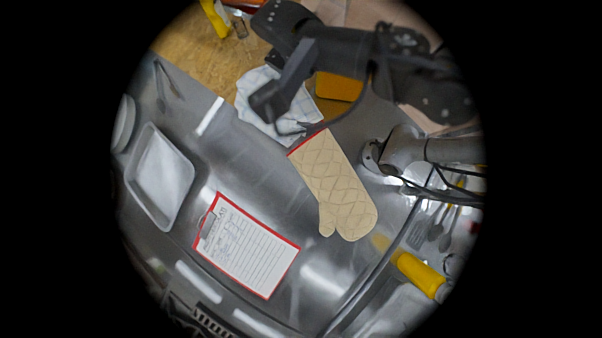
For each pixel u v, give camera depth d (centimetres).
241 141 40.9
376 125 41.0
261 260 39.4
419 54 10.1
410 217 39.7
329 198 37.1
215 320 37.4
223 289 38.9
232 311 38.6
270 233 39.6
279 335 38.3
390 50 11.2
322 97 40.3
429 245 37.8
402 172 27.7
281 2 16.0
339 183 36.7
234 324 38.4
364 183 40.5
